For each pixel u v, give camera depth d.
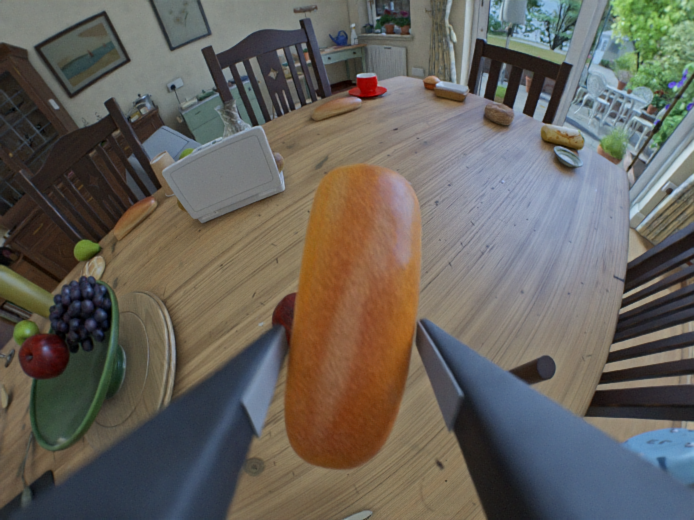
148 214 0.526
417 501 0.167
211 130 1.685
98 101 1.073
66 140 0.348
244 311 0.328
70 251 1.229
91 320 0.190
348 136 0.580
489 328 0.270
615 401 0.182
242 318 0.322
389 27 1.819
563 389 0.201
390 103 0.707
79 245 0.432
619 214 0.338
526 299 0.282
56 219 0.407
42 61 0.591
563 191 0.395
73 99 0.906
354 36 1.979
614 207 0.352
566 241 0.323
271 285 0.349
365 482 0.188
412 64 2.017
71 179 0.998
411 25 1.639
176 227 0.469
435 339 0.083
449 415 0.058
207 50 0.484
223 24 1.368
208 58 0.502
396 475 0.189
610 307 0.239
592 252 0.301
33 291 0.324
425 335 0.088
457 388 0.056
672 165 0.709
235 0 1.253
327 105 0.650
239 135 0.341
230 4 1.258
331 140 0.577
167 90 1.474
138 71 1.173
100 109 1.124
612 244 0.300
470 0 1.120
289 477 0.196
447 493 0.166
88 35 0.713
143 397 0.231
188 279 0.376
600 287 0.262
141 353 0.271
